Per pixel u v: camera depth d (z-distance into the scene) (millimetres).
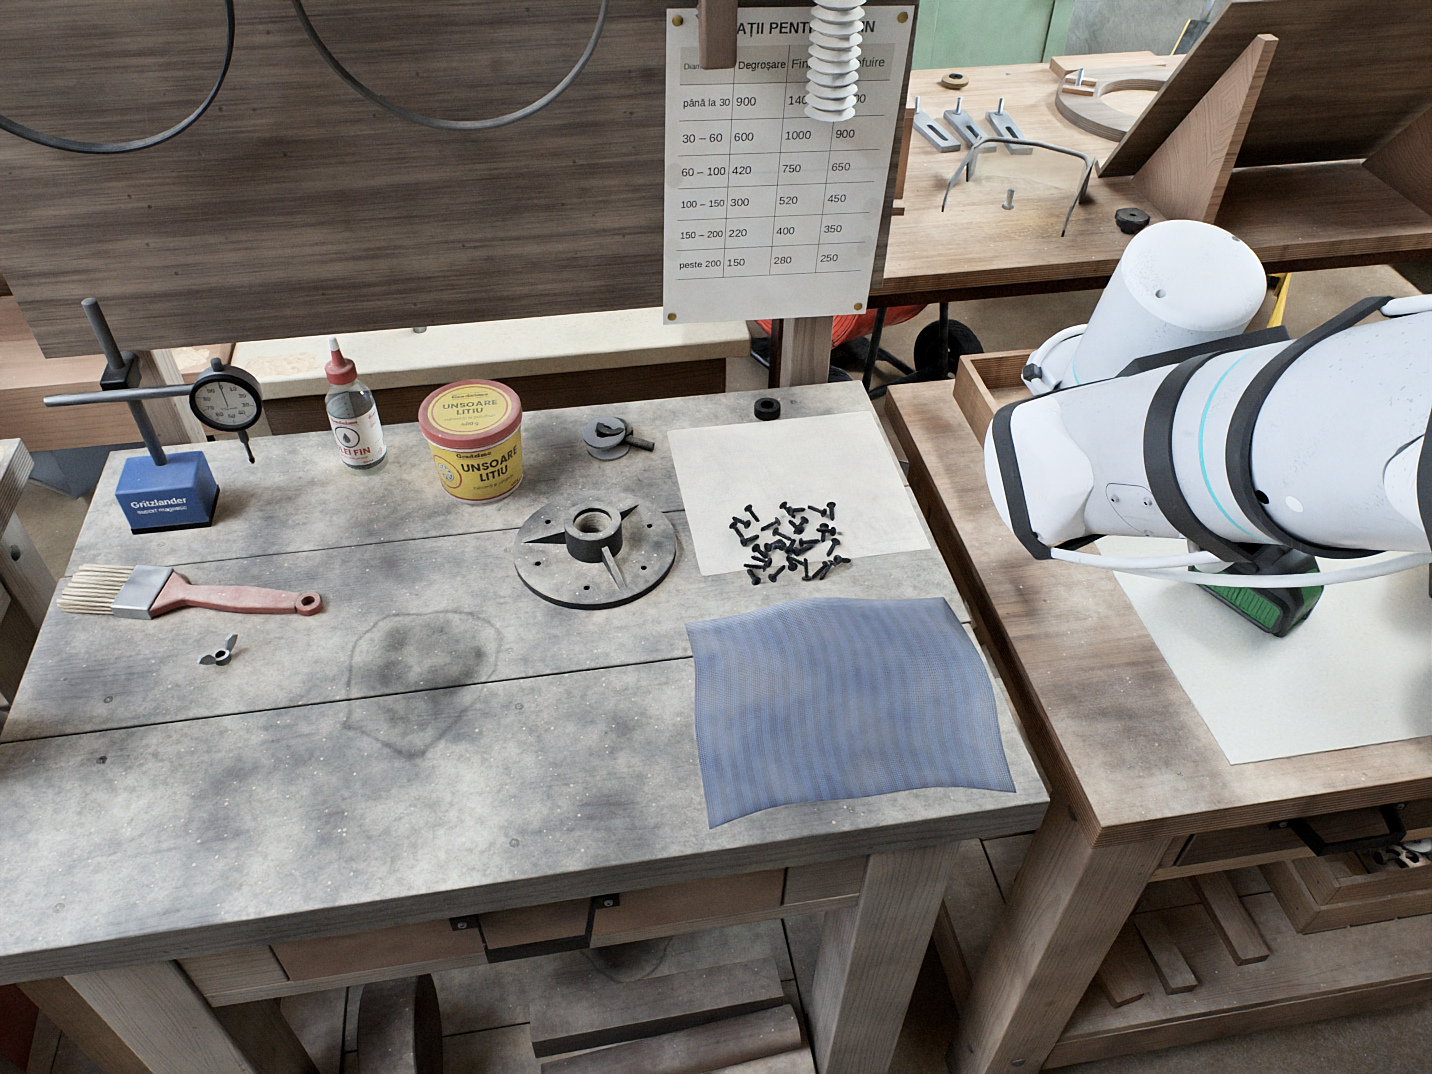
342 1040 1291
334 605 946
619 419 1108
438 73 876
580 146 937
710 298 1062
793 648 912
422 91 883
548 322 1333
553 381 1319
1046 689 945
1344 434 447
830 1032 1170
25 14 799
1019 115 1601
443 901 762
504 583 967
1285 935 1389
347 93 875
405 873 761
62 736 848
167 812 795
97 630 924
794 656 905
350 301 1001
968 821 808
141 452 1099
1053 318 2859
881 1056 1226
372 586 963
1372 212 1383
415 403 1307
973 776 820
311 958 868
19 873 759
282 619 934
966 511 1114
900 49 924
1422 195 1385
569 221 983
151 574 951
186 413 1111
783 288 1068
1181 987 1320
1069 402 689
